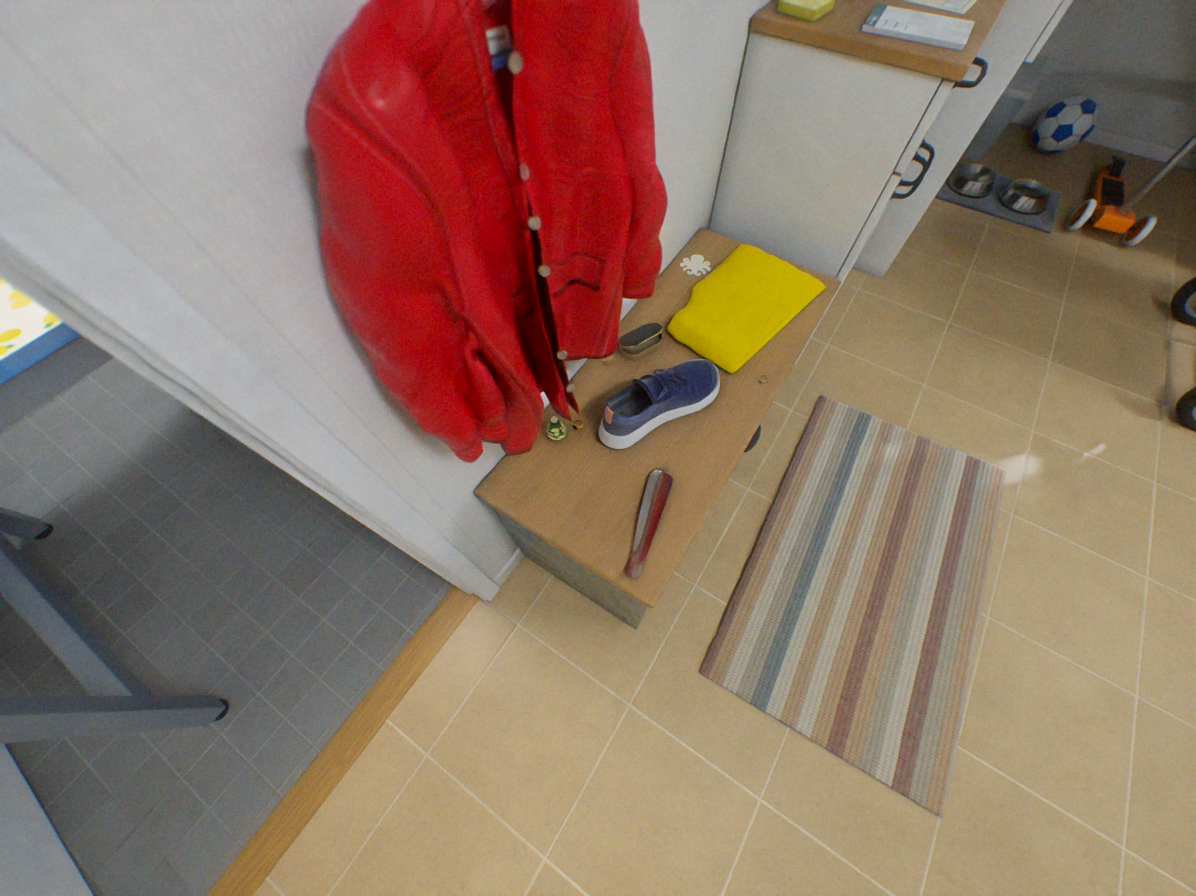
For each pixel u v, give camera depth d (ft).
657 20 2.022
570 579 3.559
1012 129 7.307
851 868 3.003
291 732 3.390
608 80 1.464
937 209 6.333
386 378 1.489
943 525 4.108
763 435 4.597
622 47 1.397
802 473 4.347
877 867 3.004
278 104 1.024
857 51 2.607
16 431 4.675
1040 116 6.730
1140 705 3.440
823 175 3.209
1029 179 6.317
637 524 2.549
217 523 4.182
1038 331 5.243
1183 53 6.064
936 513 4.165
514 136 1.324
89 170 0.835
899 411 4.727
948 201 6.395
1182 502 4.225
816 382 4.913
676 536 2.538
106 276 0.894
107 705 2.650
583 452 2.798
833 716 3.388
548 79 1.358
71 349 1.743
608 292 2.129
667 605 3.811
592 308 2.199
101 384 4.958
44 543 4.101
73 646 3.005
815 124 3.006
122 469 4.457
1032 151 7.002
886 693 3.470
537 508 2.623
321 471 1.594
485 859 3.035
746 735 3.363
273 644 3.683
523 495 2.663
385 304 1.250
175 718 3.054
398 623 3.755
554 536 2.542
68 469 4.461
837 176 3.166
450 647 3.664
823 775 3.245
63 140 0.794
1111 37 6.279
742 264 3.483
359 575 3.946
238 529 4.158
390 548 4.059
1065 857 3.023
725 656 3.588
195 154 0.947
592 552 2.497
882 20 2.618
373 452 1.824
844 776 3.241
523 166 1.373
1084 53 6.506
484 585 3.517
